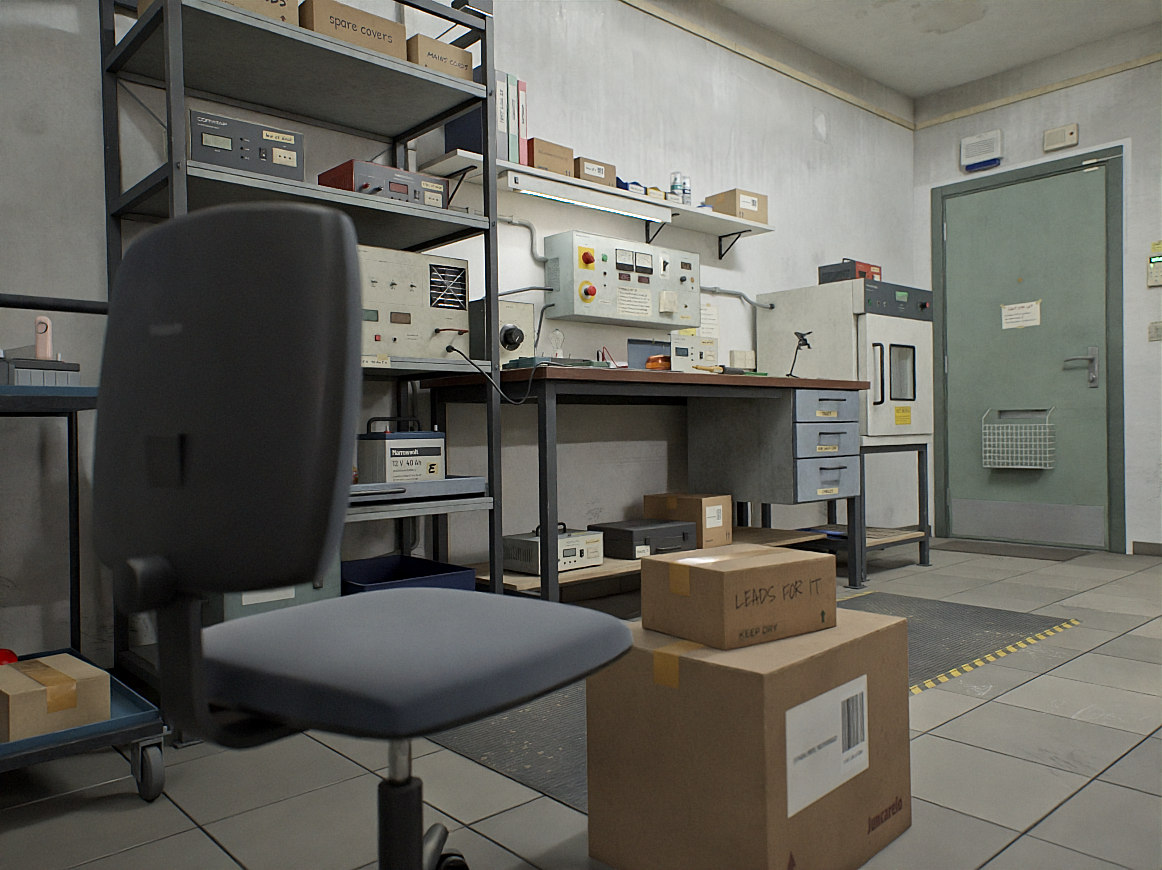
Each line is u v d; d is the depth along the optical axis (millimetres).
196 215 848
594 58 3596
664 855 1313
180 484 812
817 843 1285
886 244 5185
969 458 5175
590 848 1420
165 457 824
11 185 2233
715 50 4122
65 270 2310
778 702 1212
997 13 4317
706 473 3687
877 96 5118
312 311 753
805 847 1260
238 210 810
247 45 2233
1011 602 3382
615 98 3676
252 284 786
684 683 1282
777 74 4454
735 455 3571
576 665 969
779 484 3414
